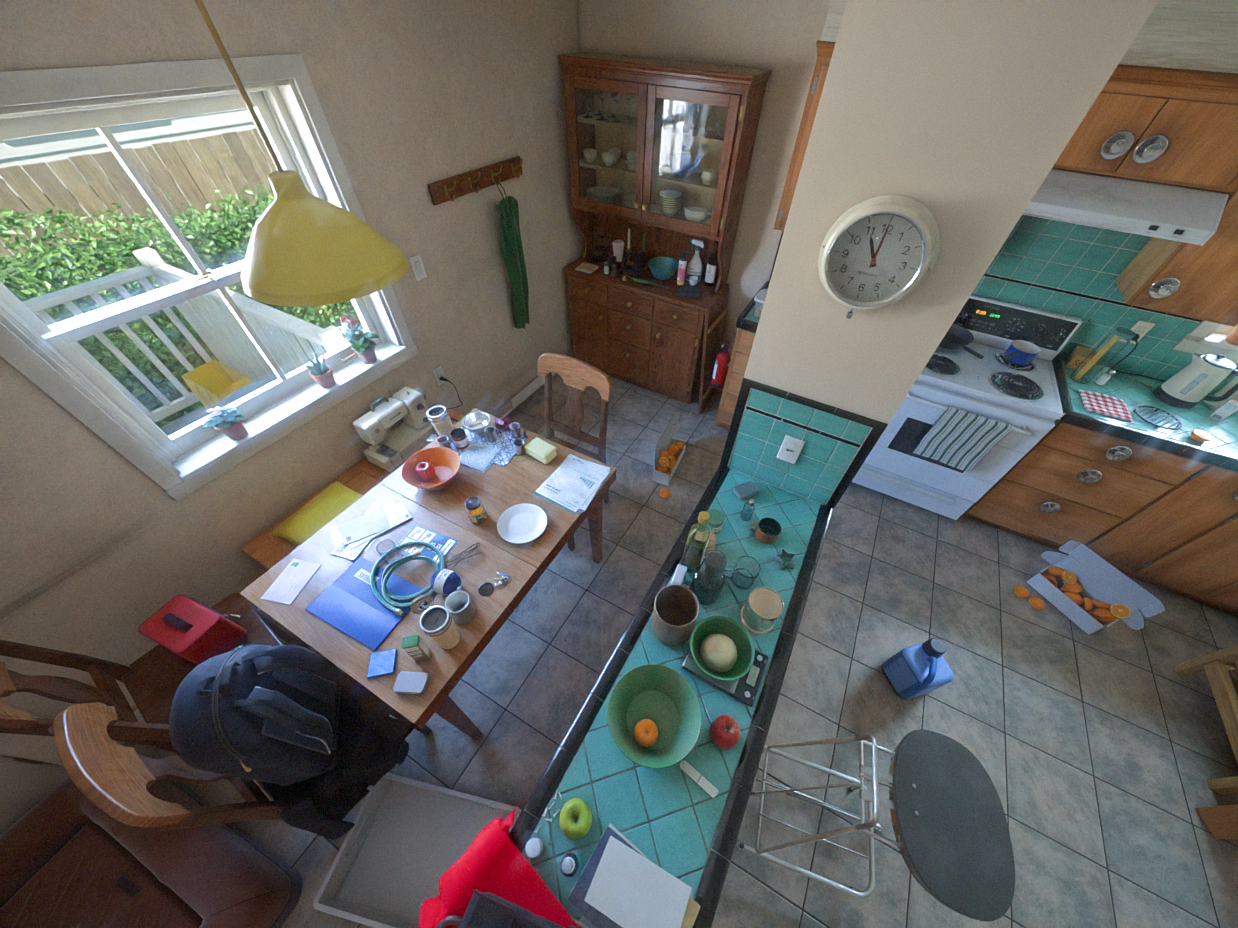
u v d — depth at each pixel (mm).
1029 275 2281
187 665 1620
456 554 1594
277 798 1340
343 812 1436
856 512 2806
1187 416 2103
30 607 1437
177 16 1240
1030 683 2127
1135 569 2443
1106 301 2205
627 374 3546
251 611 1766
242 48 1376
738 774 1065
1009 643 2258
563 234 3111
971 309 2444
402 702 1296
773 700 1178
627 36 2440
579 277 3152
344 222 904
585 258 3279
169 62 1250
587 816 952
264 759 1171
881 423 1323
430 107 1956
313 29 1507
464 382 2805
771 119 2376
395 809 1710
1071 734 1982
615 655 1242
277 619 1450
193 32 1277
